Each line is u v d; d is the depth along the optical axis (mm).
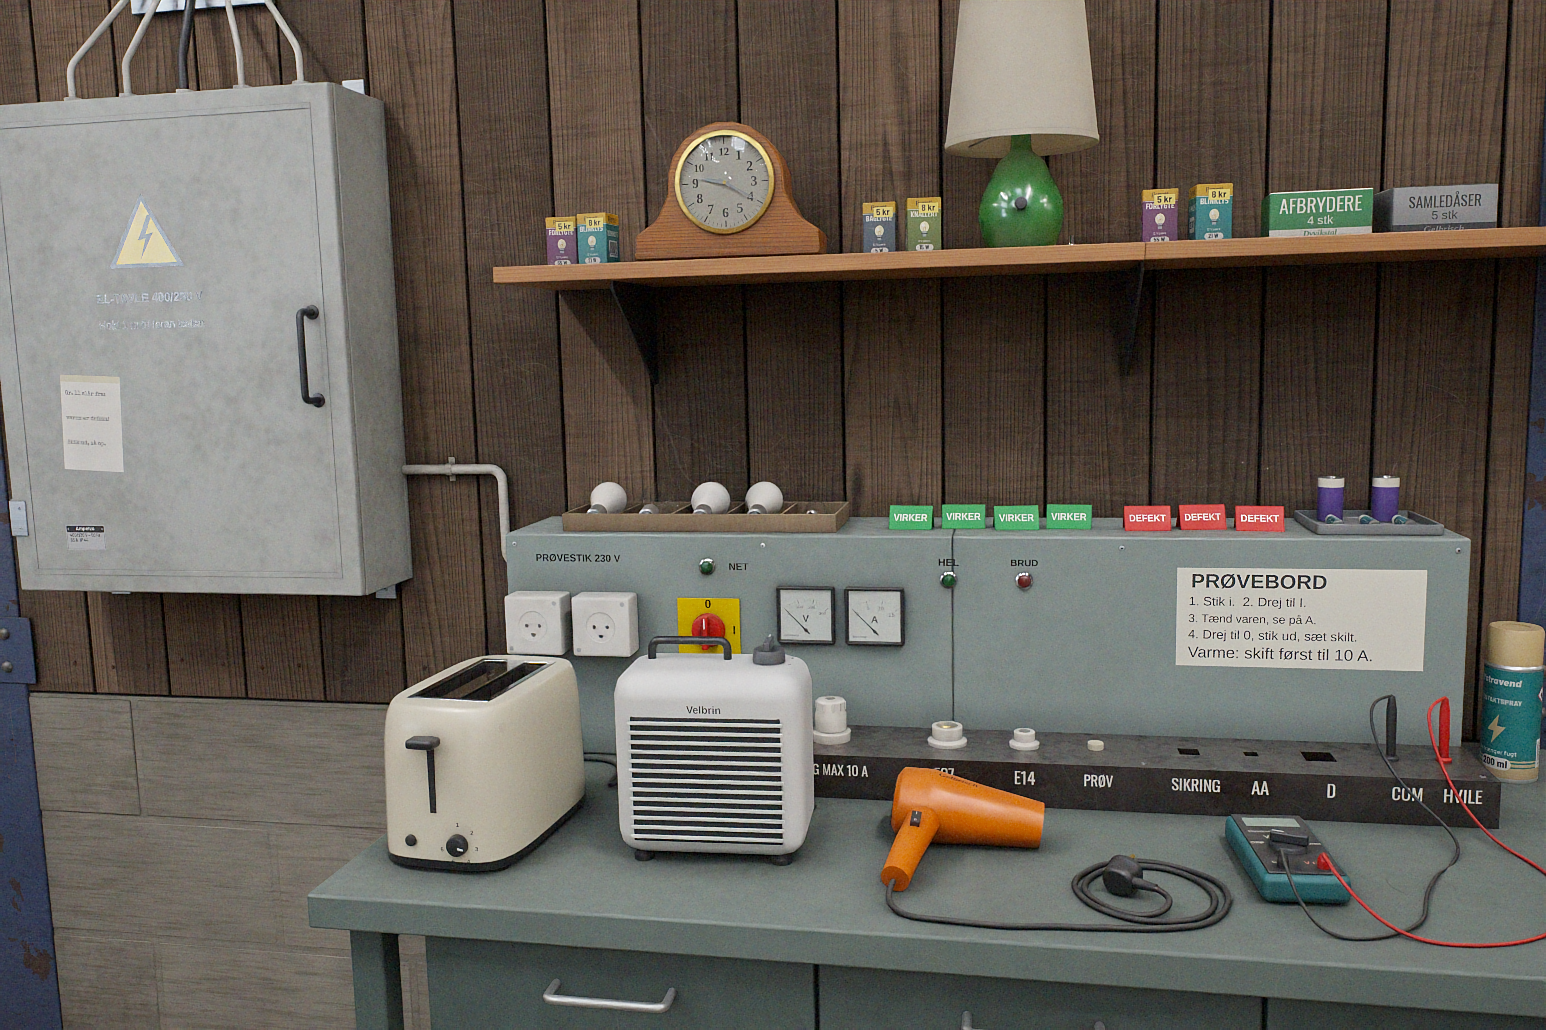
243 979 2208
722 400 1903
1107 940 1206
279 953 2186
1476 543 1724
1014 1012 1247
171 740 2171
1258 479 1782
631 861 1420
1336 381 1731
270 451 1877
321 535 1878
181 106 1832
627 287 1758
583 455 1958
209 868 2191
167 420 1904
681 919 1274
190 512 1917
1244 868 1362
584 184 1901
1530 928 1210
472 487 2002
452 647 2045
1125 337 1777
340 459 1856
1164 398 1778
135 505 1934
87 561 1963
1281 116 1701
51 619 2187
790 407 1884
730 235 1707
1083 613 1640
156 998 2249
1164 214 1620
